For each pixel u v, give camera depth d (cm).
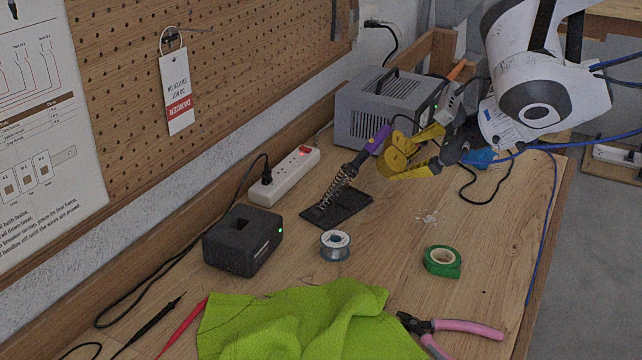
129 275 86.4
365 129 123.6
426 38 169.4
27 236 66.6
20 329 72.0
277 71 109.9
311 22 117.1
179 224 94.6
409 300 87.7
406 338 80.3
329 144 130.5
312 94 132.1
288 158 118.2
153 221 91.3
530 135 82.6
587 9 250.7
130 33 72.9
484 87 346.1
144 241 87.7
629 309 209.0
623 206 267.2
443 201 111.4
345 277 89.0
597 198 272.6
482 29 79.5
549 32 73.8
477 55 223.3
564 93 72.1
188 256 95.5
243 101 101.7
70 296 77.1
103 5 67.8
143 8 73.8
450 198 112.4
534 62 71.5
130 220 86.2
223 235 90.7
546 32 70.8
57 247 71.1
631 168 293.9
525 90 71.5
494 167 123.2
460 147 87.8
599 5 255.0
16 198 64.1
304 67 119.7
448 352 79.0
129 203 81.1
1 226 63.3
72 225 72.1
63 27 63.5
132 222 86.8
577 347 192.9
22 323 72.7
